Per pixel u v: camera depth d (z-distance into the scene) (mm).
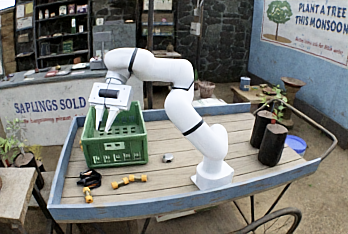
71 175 855
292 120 3271
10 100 1841
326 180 1927
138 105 1202
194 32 2731
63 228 1273
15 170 650
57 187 706
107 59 660
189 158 1058
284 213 926
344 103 2439
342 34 2280
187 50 4301
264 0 3840
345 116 2436
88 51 3382
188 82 702
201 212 1236
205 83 2644
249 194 848
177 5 3728
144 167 971
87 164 895
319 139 2732
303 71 3191
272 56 3941
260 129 1102
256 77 4541
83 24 3447
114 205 657
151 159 1031
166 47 4139
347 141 2392
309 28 2880
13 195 533
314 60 2913
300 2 2922
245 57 4751
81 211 628
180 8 3867
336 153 2396
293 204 1660
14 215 459
